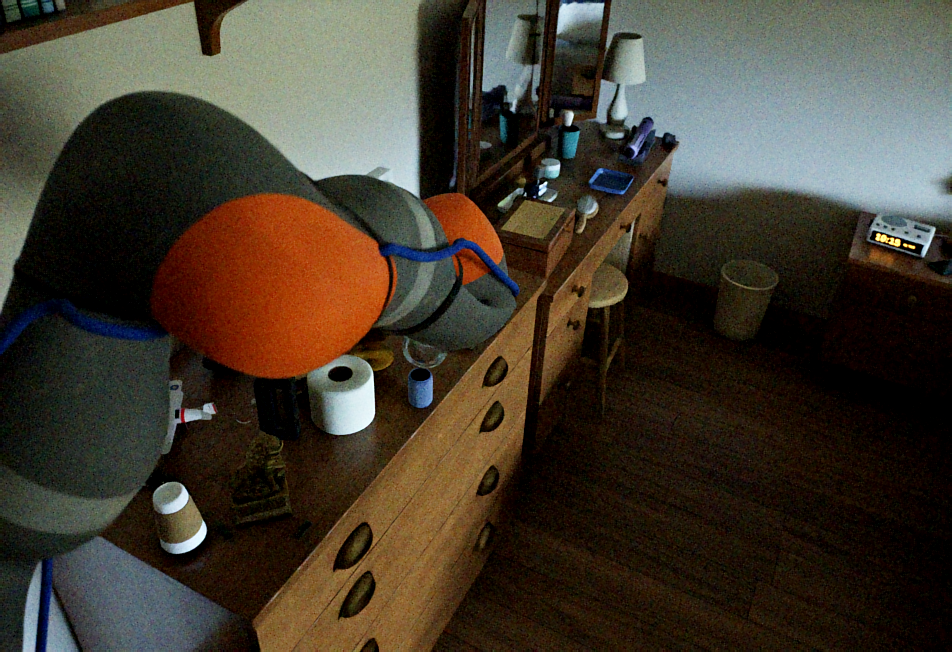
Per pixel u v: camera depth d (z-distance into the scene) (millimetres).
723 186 3138
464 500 1779
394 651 1655
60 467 497
